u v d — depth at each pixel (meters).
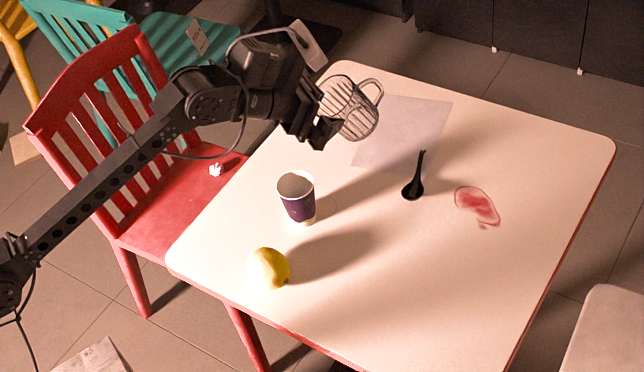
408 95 1.701
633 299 1.613
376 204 1.499
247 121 2.831
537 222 1.410
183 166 2.101
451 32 2.909
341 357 1.284
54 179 2.775
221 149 2.124
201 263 1.465
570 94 2.668
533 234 1.392
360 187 1.536
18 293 1.026
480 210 1.448
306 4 3.290
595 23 2.516
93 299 2.372
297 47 1.054
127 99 1.944
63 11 2.042
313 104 1.090
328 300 1.363
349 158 1.596
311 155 1.619
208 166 2.086
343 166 1.583
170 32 2.553
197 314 2.274
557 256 1.352
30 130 1.706
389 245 1.425
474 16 2.788
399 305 1.333
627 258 2.179
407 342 1.281
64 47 2.290
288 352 2.139
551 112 2.622
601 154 1.498
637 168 2.397
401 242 1.426
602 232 2.253
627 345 1.545
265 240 1.479
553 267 1.338
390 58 2.954
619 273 2.150
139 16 3.390
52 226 1.018
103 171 1.026
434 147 1.580
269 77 1.051
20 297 1.032
